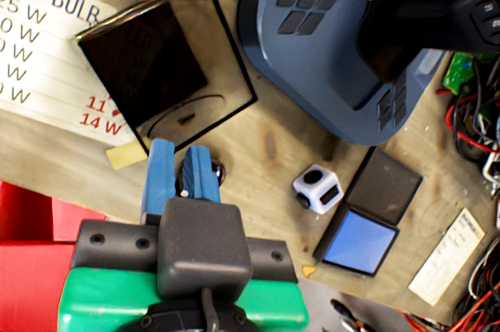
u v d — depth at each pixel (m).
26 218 0.680
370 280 0.476
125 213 0.289
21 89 0.229
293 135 0.341
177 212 0.110
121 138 0.268
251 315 0.109
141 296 0.103
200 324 0.093
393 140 0.408
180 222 0.107
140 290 0.104
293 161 0.351
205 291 0.100
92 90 0.248
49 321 0.389
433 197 0.483
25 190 0.796
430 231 0.506
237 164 0.323
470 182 0.514
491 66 0.382
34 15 0.220
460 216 0.527
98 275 0.104
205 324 0.094
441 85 0.417
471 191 0.524
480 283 0.612
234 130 0.310
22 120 0.235
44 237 0.656
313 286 1.078
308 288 1.089
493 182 0.507
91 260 0.108
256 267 0.126
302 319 0.114
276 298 0.117
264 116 0.320
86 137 0.257
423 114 0.418
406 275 0.514
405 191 0.444
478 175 0.518
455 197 0.508
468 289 0.625
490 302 0.588
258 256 0.130
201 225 0.109
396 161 0.414
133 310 0.099
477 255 0.599
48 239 0.666
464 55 0.405
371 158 0.396
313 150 0.358
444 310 0.608
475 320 0.627
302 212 0.378
